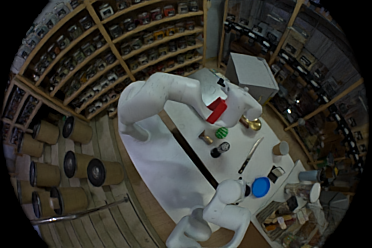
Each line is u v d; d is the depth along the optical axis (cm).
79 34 51.3
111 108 165.6
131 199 118.3
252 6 83.9
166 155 80.1
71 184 93.3
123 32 84.0
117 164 127.7
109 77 118.4
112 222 90.1
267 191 53.8
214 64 209.9
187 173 74.3
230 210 22.4
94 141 143.2
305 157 123.7
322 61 56.0
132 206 114.4
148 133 86.2
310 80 64.0
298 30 41.4
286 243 24.1
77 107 113.8
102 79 119.3
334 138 76.1
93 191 106.4
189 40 134.2
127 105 30.4
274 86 82.5
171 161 78.2
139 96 27.3
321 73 49.6
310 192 28.6
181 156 78.9
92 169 96.4
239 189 24.4
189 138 75.9
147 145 83.9
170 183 72.6
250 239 91.5
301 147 131.8
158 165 77.9
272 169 60.7
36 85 46.0
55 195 51.3
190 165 76.1
